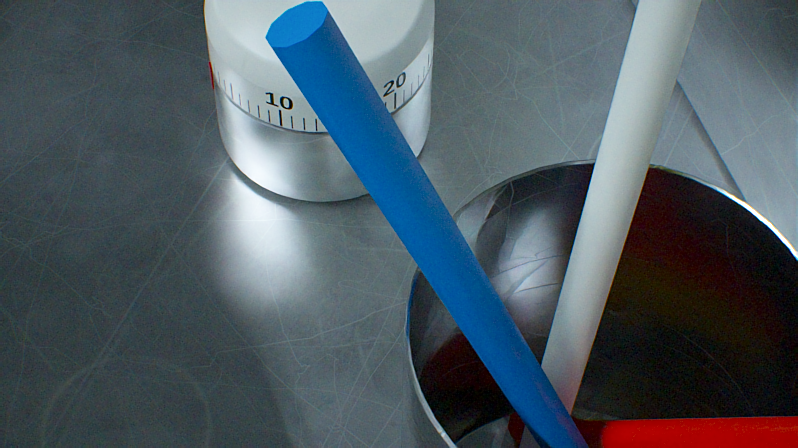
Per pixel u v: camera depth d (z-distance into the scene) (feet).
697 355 1.301
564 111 1.638
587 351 1.182
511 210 1.176
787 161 1.460
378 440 1.434
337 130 0.986
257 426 1.440
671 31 1.052
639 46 1.063
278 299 1.513
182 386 1.461
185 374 1.468
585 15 1.709
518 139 1.618
